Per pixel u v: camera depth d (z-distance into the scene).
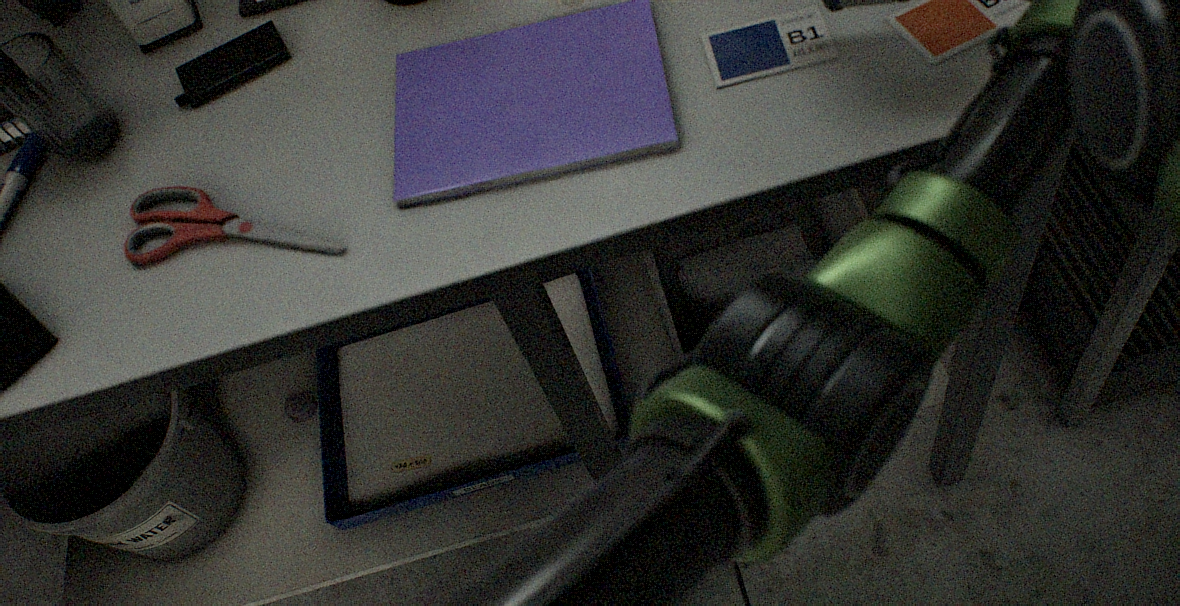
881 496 1.470
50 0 0.962
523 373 1.485
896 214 0.530
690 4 0.817
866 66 0.741
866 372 0.443
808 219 1.545
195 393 1.604
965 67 0.721
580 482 1.384
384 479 1.433
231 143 0.836
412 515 1.407
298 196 0.785
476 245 0.721
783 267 1.453
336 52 0.874
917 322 0.489
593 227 0.709
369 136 0.807
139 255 0.769
